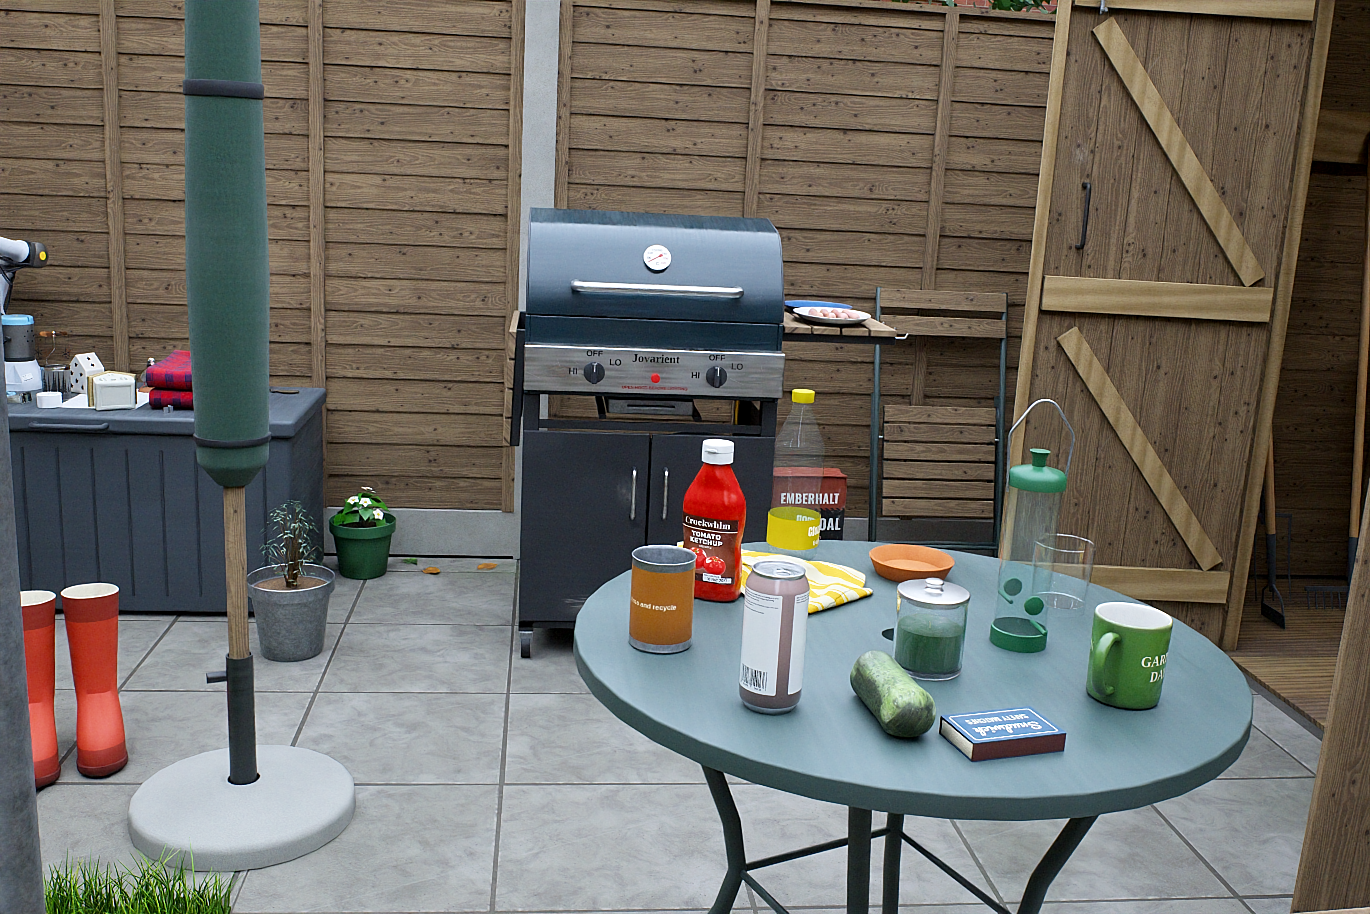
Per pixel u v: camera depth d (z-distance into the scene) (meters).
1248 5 3.106
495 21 3.706
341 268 3.814
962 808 1.131
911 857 2.375
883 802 1.138
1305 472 4.210
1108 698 1.335
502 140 3.780
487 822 2.421
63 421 3.218
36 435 3.233
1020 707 1.276
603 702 1.337
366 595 3.636
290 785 2.382
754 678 1.266
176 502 3.312
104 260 3.733
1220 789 2.708
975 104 3.912
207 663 3.093
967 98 3.901
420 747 2.716
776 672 1.258
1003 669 1.427
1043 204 3.218
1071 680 1.404
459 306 3.878
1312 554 4.283
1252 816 2.595
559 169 3.803
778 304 3.092
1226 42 3.145
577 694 3.032
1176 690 1.390
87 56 3.606
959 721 1.235
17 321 3.460
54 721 2.528
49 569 3.315
